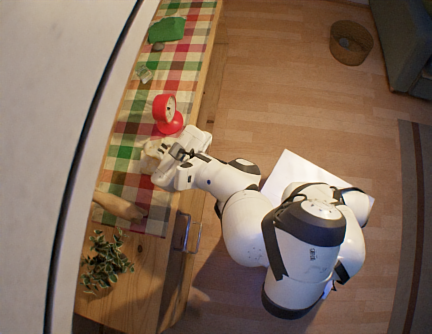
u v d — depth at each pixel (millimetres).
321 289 412
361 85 1588
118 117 1109
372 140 1459
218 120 1633
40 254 99
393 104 1514
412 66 1180
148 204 966
